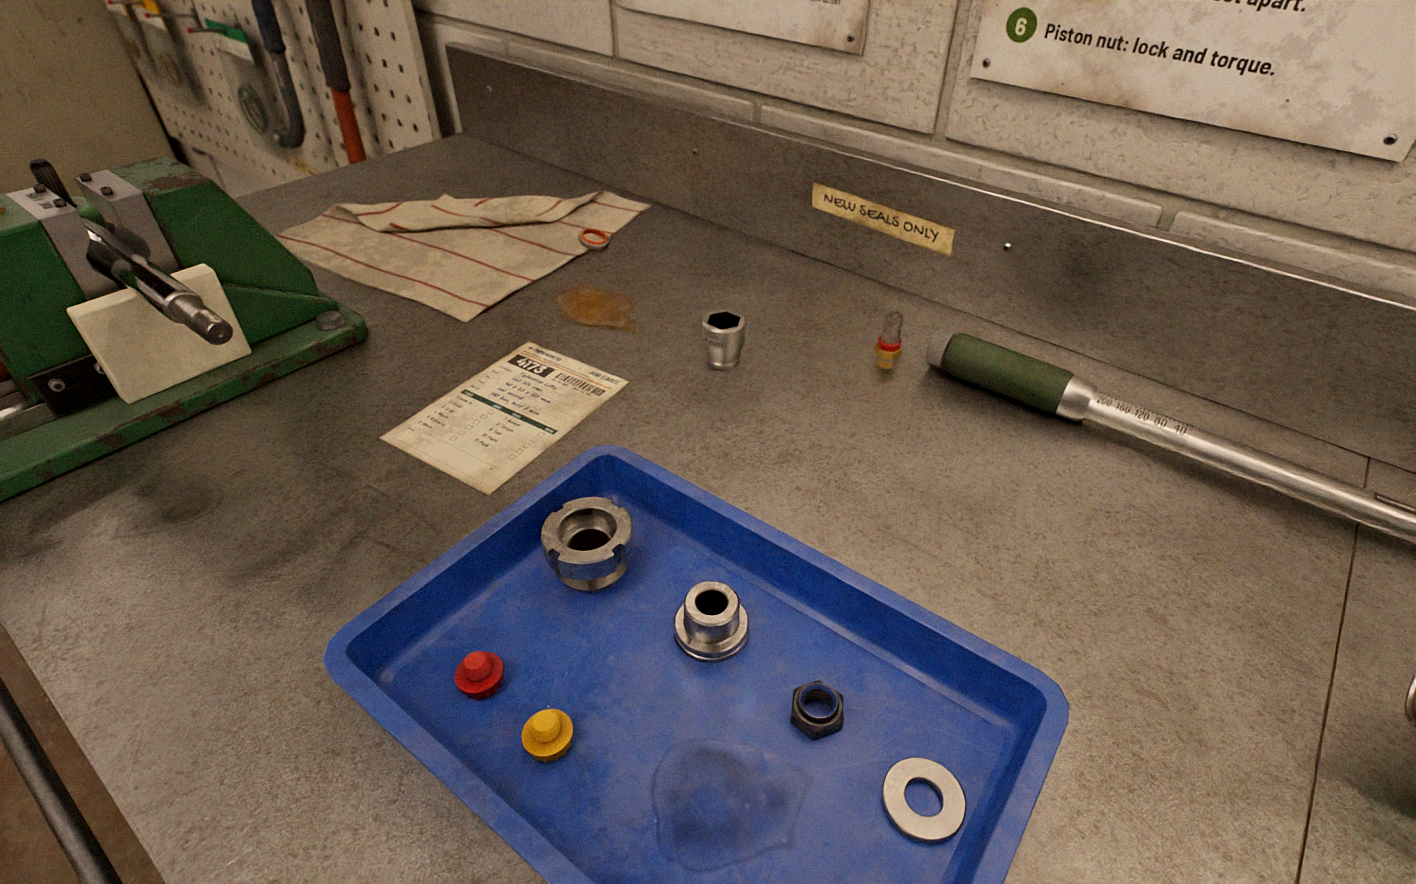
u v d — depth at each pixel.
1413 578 0.443
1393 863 0.319
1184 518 0.477
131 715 0.356
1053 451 0.525
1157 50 0.523
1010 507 0.481
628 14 0.799
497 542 0.411
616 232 0.783
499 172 0.904
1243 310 0.532
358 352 0.598
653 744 0.348
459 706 0.360
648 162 0.823
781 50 0.709
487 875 0.307
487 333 0.625
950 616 0.413
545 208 0.815
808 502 0.480
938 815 0.322
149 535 0.444
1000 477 0.503
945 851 0.315
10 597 0.407
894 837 0.319
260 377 0.556
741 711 0.362
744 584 0.422
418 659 0.379
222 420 0.528
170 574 0.422
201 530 0.448
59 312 0.477
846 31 0.655
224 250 0.538
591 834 0.316
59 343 0.484
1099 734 0.362
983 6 0.584
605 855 0.310
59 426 0.494
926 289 0.684
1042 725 0.327
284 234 0.755
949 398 0.571
